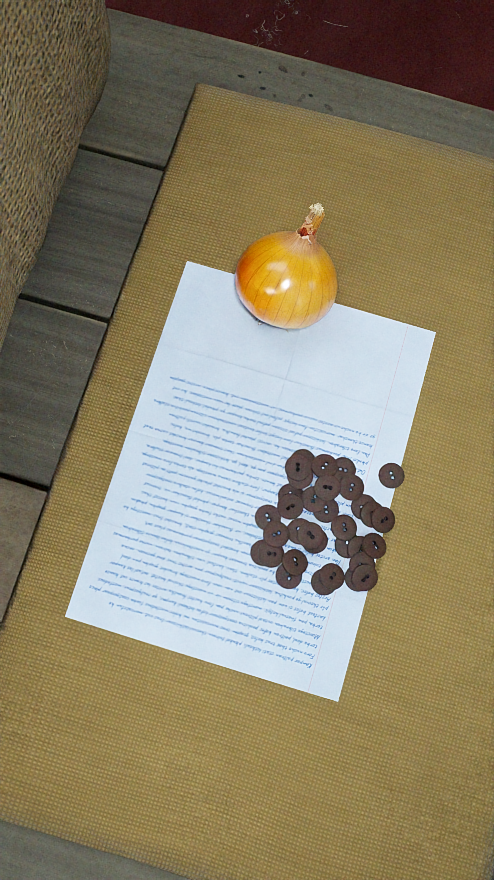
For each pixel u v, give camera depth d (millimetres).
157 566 577
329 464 587
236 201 641
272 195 642
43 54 493
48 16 482
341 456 597
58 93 533
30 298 633
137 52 675
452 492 592
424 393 609
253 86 669
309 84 670
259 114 659
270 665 563
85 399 606
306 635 568
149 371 609
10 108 473
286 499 579
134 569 577
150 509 586
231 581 576
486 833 540
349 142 654
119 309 622
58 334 618
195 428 600
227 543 582
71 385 609
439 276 630
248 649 566
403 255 633
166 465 594
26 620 569
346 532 578
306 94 668
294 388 608
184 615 570
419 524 587
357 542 576
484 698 560
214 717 555
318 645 567
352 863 535
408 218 640
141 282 627
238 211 639
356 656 566
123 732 552
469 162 652
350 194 644
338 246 634
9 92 466
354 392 608
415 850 537
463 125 663
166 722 554
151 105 663
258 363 612
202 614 570
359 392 608
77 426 601
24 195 531
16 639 566
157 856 535
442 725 555
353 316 621
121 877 534
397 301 625
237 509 587
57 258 632
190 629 568
